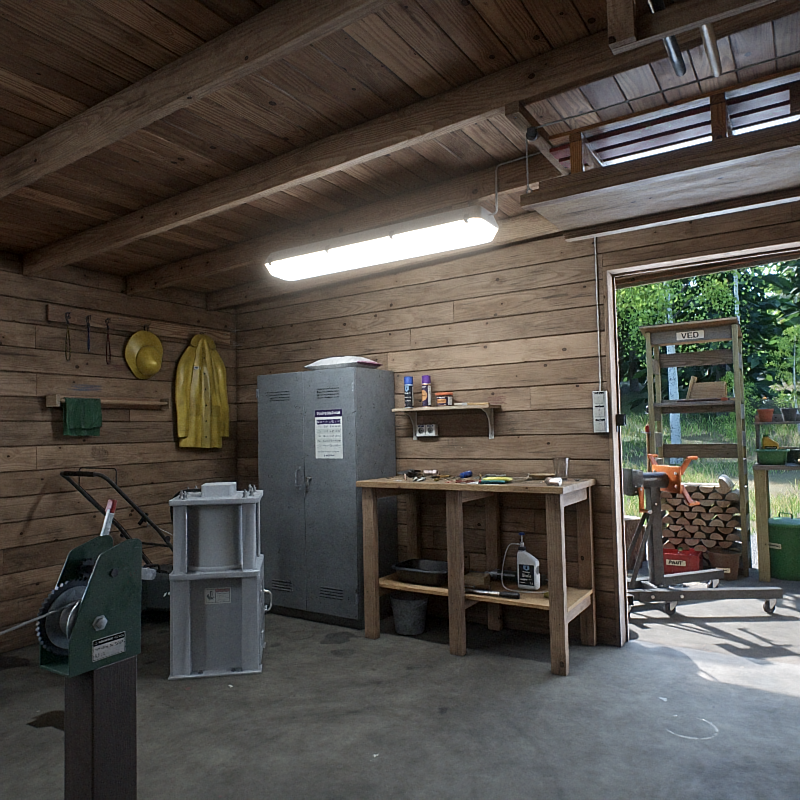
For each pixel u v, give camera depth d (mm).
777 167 1911
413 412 4058
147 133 2351
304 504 3974
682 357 5455
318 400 3936
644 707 2625
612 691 2791
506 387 3748
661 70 2112
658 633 3557
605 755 2248
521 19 1818
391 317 4198
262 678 3027
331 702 2740
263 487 4167
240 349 4963
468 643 3459
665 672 2993
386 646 3440
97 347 4003
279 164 2576
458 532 3292
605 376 3436
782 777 2084
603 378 3441
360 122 2352
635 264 3362
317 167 2467
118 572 1271
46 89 2041
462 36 1881
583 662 3143
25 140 2357
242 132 2381
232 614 3161
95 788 1214
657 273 4442
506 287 3762
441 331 3991
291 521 4027
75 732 1244
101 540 1350
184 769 2216
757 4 1154
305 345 4595
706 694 2739
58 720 2619
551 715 2571
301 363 4611
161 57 1908
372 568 3577
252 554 3133
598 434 3451
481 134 2491
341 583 3800
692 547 5157
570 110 2342
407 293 4135
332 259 3173
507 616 3700
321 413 3919
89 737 1219
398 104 2240
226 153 2542
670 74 2139
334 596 3826
